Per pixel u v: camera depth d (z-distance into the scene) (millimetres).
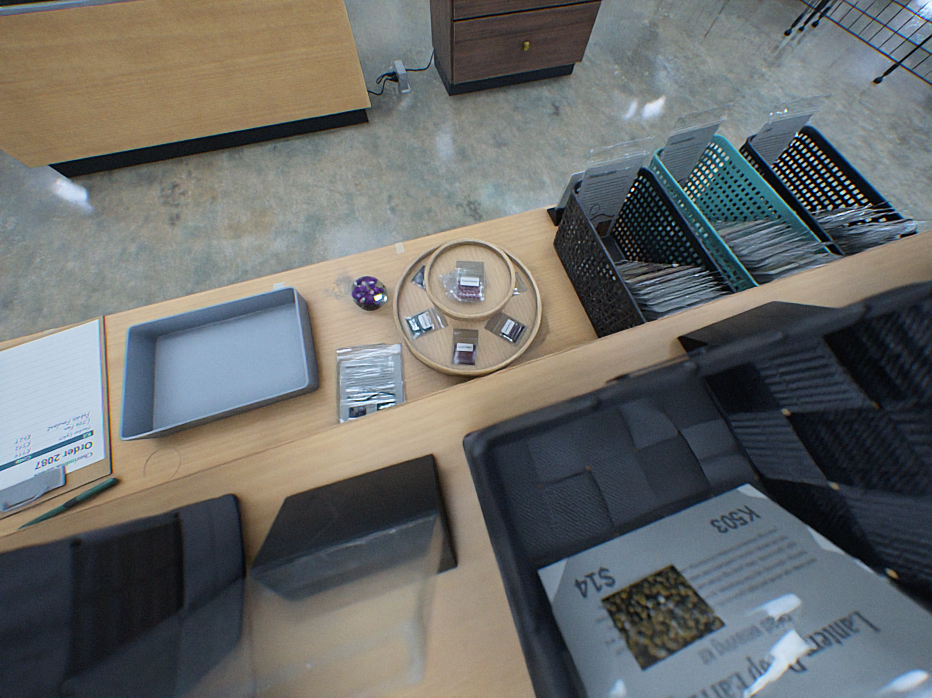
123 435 439
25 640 64
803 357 115
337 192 1309
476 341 533
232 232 1216
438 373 537
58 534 130
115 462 468
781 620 96
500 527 56
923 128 1617
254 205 1268
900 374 91
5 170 1282
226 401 502
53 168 1233
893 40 1915
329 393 518
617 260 632
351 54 1180
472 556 133
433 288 464
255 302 536
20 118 1046
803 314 158
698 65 1740
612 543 127
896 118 1638
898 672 82
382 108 1509
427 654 121
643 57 1747
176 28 975
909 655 84
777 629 94
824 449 117
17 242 1163
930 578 98
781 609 98
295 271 599
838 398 108
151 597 89
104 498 451
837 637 90
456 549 134
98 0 878
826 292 189
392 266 611
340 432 149
